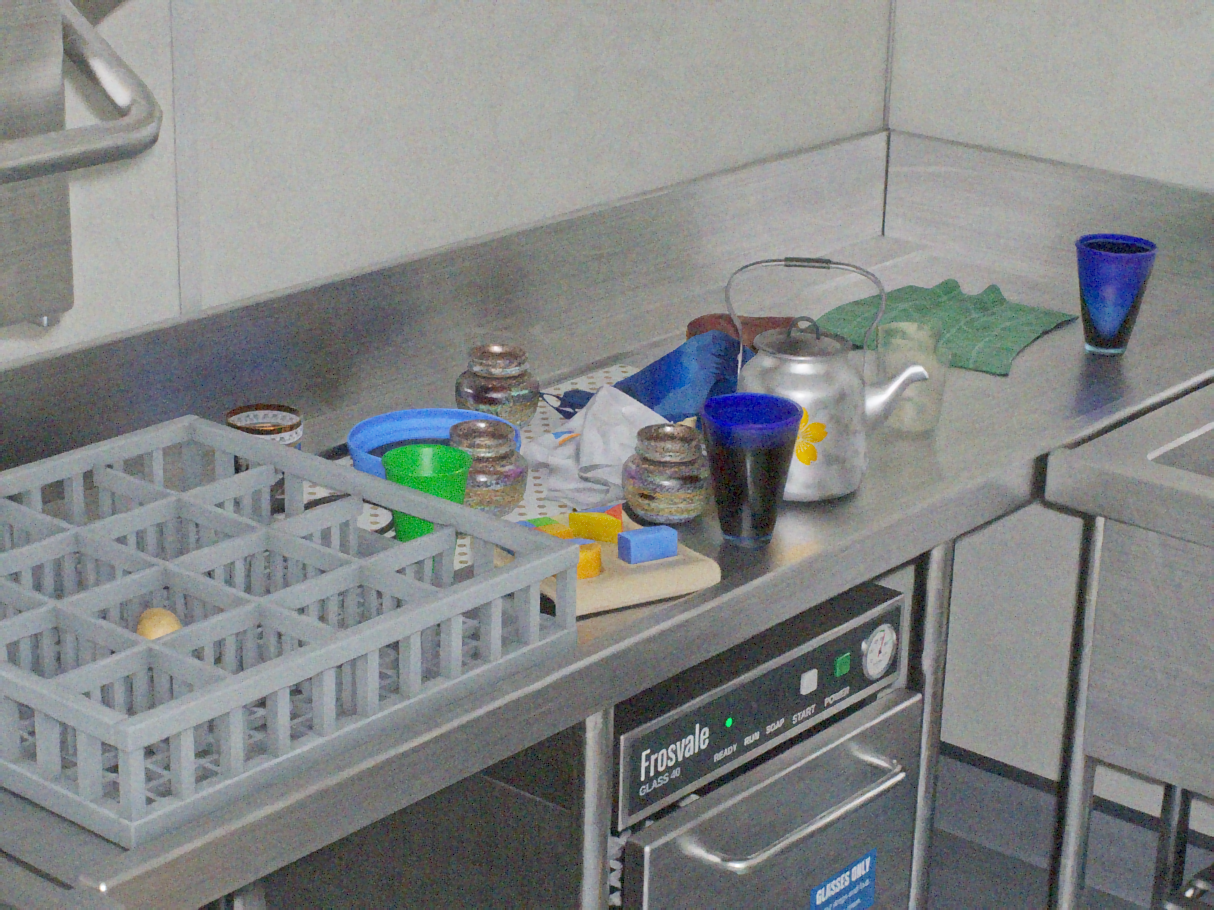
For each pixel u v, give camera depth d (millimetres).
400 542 2345
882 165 3514
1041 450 2730
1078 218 3348
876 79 3492
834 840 2644
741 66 3248
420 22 2781
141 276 2559
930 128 3488
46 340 2485
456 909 2573
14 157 1490
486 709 2095
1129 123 3290
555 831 2451
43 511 2485
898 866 2764
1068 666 3559
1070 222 3357
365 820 2008
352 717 2042
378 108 2762
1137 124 3283
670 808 2975
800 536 2504
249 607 2093
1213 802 3460
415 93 2801
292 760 1982
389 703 2068
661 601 2342
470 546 2432
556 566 2183
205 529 2311
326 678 1993
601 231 3073
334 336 2762
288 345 2711
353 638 2004
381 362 2829
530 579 2159
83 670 1968
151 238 2558
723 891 2500
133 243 2541
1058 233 3373
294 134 2675
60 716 1889
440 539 2258
